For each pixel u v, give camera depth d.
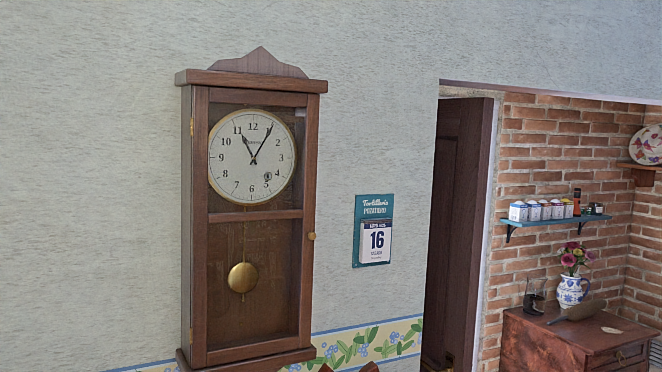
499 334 2.940
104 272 1.002
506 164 2.774
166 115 1.017
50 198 0.939
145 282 1.043
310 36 1.143
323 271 1.244
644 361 2.728
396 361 1.397
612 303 3.439
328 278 1.254
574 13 1.548
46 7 0.895
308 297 1.102
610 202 3.284
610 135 3.186
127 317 1.035
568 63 1.566
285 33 1.114
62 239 0.958
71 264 0.971
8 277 0.924
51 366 0.979
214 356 1.016
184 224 1.025
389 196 1.301
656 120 3.258
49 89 0.914
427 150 1.348
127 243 1.015
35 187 0.925
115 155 0.982
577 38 1.570
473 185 1.515
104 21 0.942
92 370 1.016
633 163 3.288
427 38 1.298
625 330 2.683
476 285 1.553
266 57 0.984
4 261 0.918
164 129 1.019
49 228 0.945
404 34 1.263
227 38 1.054
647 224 3.325
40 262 0.946
